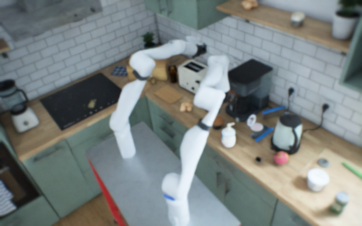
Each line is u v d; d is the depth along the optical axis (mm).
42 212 2289
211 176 2118
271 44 1856
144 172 1696
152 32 2868
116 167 1747
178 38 2670
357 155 1653
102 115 2183
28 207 2177
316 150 1712
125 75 2553
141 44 2851
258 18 1614
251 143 1804
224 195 2097
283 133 1635
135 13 2646
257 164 1676
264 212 1756
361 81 1265
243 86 1754
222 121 1892
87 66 2593
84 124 2118
